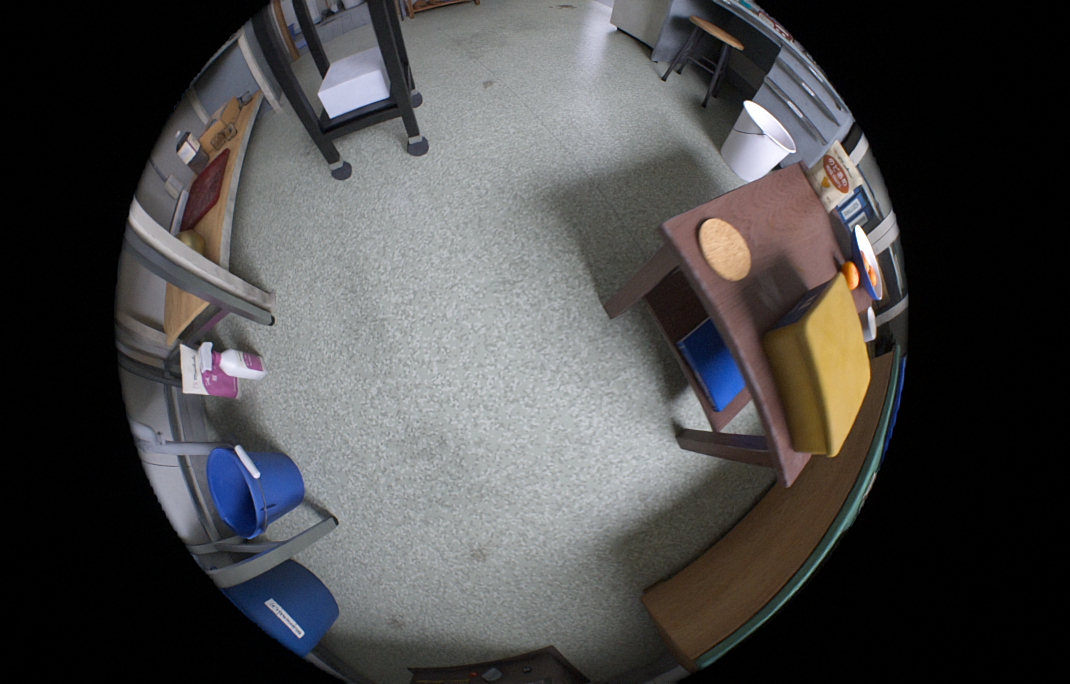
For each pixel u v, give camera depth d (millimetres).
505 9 1298
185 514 258
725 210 363
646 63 1083
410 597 485
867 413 332
